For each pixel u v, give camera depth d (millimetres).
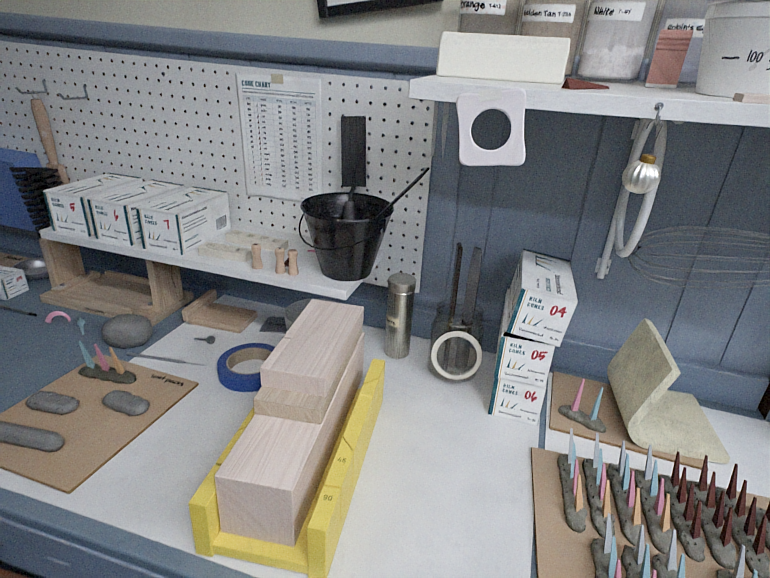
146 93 987
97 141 1071
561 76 578
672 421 800
